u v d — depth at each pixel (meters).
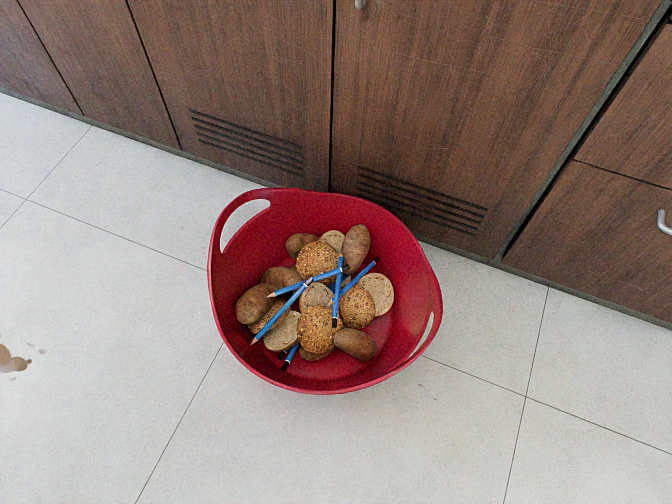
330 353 0.958
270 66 0.793
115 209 1.138
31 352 0.966
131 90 1.000
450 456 0.891
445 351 0.989
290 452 0.888
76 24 0.896
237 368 0.961
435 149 0.803
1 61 1.104
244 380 0.950
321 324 0.905
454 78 0.676
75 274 1.053
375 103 0.771
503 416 0.929
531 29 0.579
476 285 1.065
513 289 1.063
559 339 1.009
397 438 0.904
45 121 1.267
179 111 0.995
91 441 0.888
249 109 0.904
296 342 0.920
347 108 0.804
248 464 0.876
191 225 1.122
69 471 0.863
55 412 0.911
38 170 1.188
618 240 0.812
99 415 0.911
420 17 0.621
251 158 1.033
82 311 1.011
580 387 0.960
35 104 1.289
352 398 0.938
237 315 0.912
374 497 0.855
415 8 0.614
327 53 0.726
